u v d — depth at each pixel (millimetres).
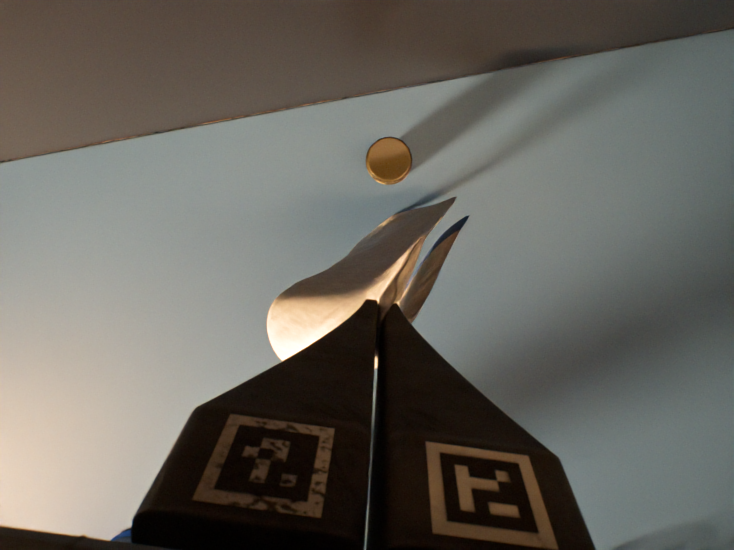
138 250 424
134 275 427
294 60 285
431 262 218
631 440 442
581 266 423
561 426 441
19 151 391
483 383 437
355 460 82
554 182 414
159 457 448
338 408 93
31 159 415
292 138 411
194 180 416
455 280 425
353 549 70
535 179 414
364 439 88
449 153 412
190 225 421
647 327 429
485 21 275
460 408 99
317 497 74
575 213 417
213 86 308
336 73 329
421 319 430
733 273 423
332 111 408
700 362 433
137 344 435
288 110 409
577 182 414
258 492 73
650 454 444
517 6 260
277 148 413
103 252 425
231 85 313
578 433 442
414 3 231
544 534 73
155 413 443
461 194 416
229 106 367
